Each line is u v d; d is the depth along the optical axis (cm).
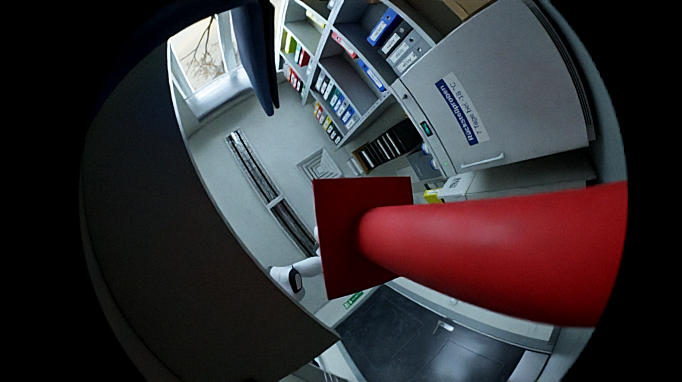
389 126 162.3
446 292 18.0
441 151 71.2
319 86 152.6
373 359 106.0
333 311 201.8
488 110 42.0
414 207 29.6
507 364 33.7
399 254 25.9
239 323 27.0
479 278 12.8
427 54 44.9
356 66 136.5
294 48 143.7
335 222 43.5
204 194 27.6
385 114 155.4
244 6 11.5
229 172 187.6
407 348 100.7
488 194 74.1
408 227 25.8
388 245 28.9
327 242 42.1
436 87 52.7
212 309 24.6
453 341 81.7
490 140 48.3
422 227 23.0
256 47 20.5
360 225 41.4
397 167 193.9
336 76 130.7
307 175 233.5
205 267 25.9
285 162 222.0
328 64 128.5
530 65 18.3
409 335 112.5
